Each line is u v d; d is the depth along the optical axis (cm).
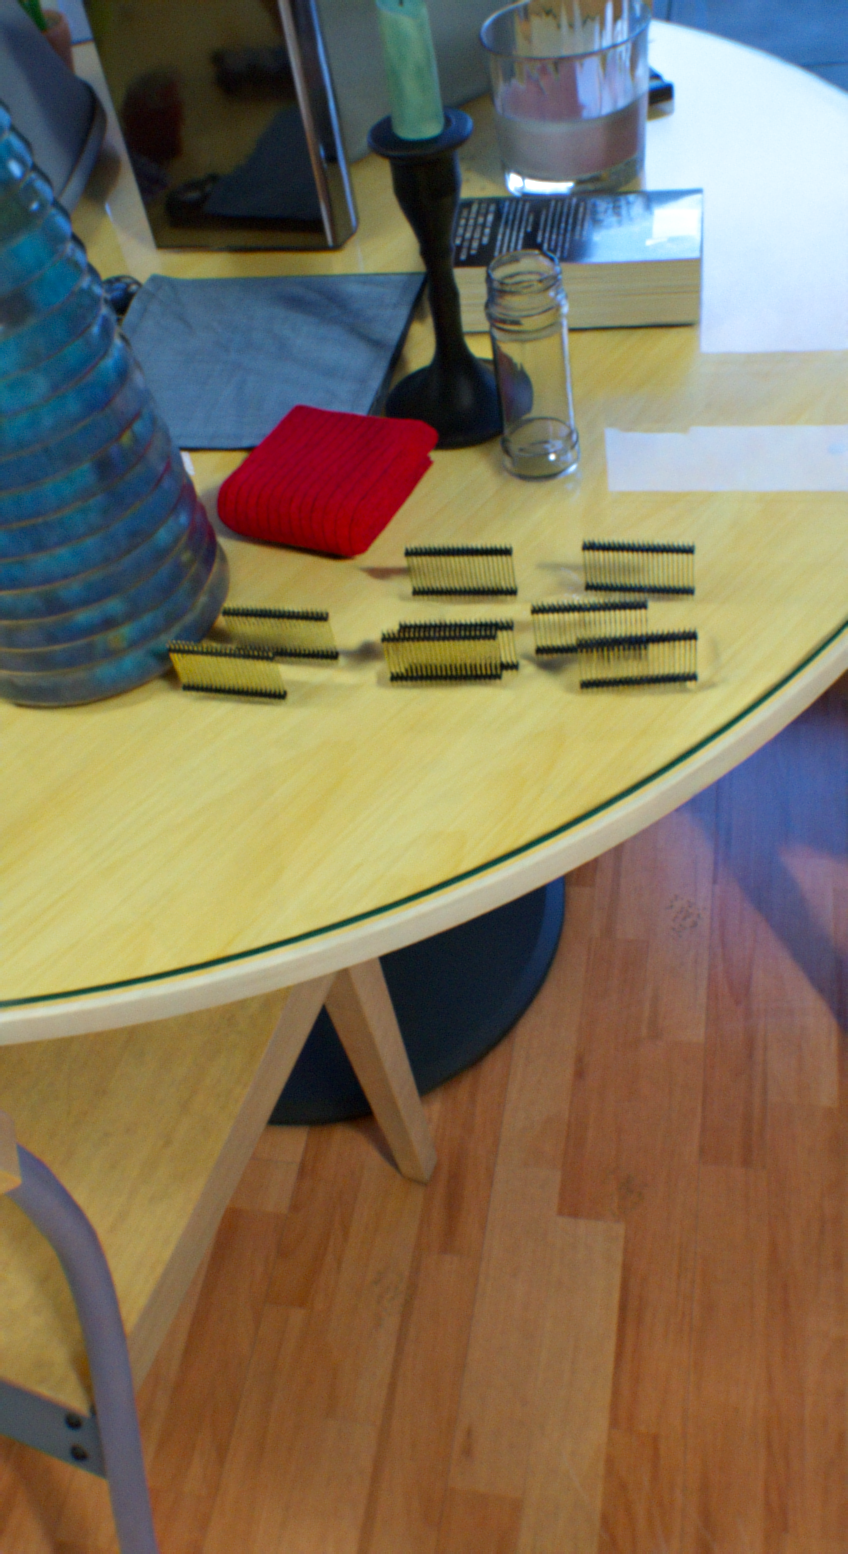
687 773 65.4
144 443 68.3
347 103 109.4
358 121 111.1
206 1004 62.1
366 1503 114.0
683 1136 132.0
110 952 62.7
